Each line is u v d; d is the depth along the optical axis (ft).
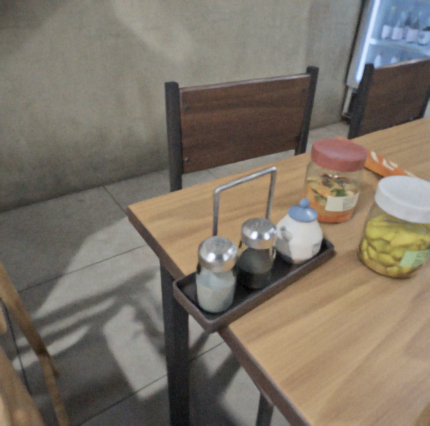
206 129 2.506
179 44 6.240
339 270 1.582
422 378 1.176
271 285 1.394
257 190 2.118
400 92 3.364
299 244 1.487
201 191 2.086
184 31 6.179
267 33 7.160
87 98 5.802
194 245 1.687
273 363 1.201
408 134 2.928
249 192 2.096
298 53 7.867
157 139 6.901
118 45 5.681
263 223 1.350
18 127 5.436
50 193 6.214
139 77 6.120
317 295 1.457
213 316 1.336
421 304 1.437
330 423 1.049
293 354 1.232
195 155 2.570
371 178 2.289
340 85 9.174
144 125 6.604
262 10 6.845
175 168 2.520
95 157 6.364
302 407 1.085
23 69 5.114
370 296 1.463
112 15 5.427
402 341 1.290
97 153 6.349
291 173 2.306
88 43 5.426
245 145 2.750
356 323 1.349
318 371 1.183
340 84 9.155
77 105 5.767
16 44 4.928
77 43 5.342
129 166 6.838
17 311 2.804
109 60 5.713
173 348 2.422
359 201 2.057
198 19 6.217
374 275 1.564
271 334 1.295
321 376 1.169
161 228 1.785
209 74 6.861
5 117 5.274
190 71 6.606
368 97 3.087
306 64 8.158
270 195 1.520
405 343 1.284
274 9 6.984
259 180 2.217
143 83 6.210
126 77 5.995
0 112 5.208
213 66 6.827
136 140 6.658
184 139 2.459
